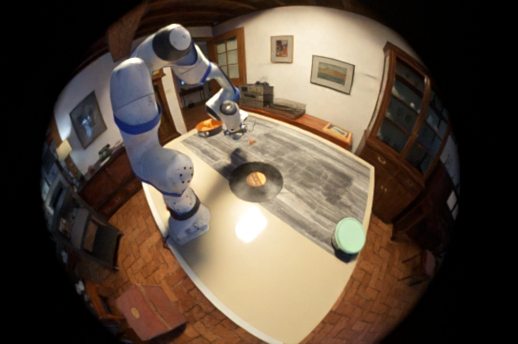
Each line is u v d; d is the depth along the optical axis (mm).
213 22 1009
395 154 703
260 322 251
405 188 669
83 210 545
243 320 260
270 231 506
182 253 436
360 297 555
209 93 4508
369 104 844
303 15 471
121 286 577
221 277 380
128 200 1459
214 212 573
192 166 294
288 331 209
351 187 632
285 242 470
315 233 482
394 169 731
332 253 410
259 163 783
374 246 904
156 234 1156
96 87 464
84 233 396
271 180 689
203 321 580
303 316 249
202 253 443
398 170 693
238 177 711
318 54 847
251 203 602
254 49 1244
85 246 660
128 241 1027
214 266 409
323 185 655
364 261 829
